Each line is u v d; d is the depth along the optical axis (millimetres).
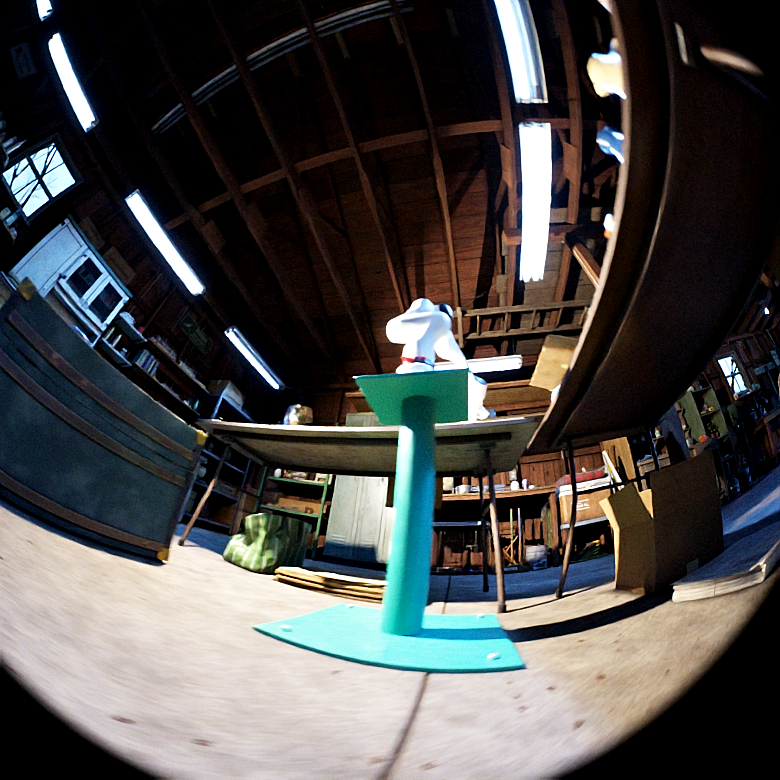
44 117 1136
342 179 3182
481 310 2669
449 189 2969
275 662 254
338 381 4682
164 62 1294
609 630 220
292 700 154
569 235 1948
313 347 4544
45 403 434
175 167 3159
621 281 464
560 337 955
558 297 2716
